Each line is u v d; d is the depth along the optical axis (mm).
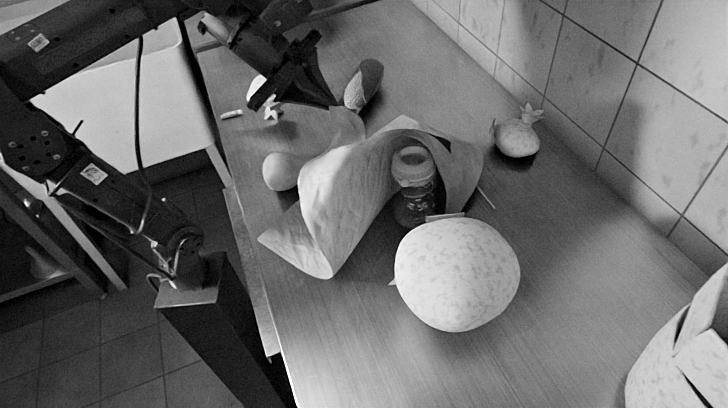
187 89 1248
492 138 832
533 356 570
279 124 922
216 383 1460
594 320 592
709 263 608
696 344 373
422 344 595
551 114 813
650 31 573
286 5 517
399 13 1166
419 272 532
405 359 584
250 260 772
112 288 1741
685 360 390
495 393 546
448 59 1010
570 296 617
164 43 1554
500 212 721
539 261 657
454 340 594
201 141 1387
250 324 919
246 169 846
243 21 576
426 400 549
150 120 1273
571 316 599
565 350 571
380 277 667
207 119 1355
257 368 954
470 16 955
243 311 883
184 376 1486
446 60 1008
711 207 577
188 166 2100
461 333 599
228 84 1035
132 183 603
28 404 1478
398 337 604
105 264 1604
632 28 597
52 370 1547
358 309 637
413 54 1037
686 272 623
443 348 588
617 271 634
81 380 1513
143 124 1274
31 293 1764
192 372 1492
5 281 1560
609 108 680
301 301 654
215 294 755
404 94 944
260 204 785
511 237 688
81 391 1488
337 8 1235
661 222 661
